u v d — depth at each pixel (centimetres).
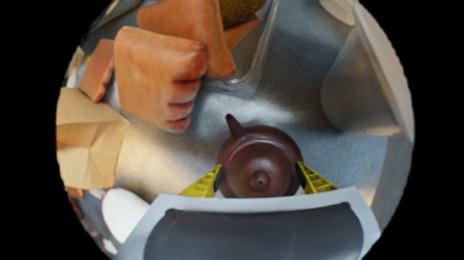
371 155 17.2
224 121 19.9
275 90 19.4
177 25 11.8
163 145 20.6
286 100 19.2
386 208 86.2
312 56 19.1
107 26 26.1
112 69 20.2
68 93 13.7
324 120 18.5
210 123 20.1
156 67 11.4
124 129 21.2
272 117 19.3
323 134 18.4
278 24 20.0
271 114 19.3
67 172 10.2
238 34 18.8
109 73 19.8
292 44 19.6
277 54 19.7
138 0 23.0
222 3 11.8
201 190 11.4
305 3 19.8
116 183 21.4
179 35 12.7
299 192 18.3
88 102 17.6
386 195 88.9
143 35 11.2
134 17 24.1
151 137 20.9
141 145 21.1
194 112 20.4
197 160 20.0
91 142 16.2
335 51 18.8
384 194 89.8
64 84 121.4
